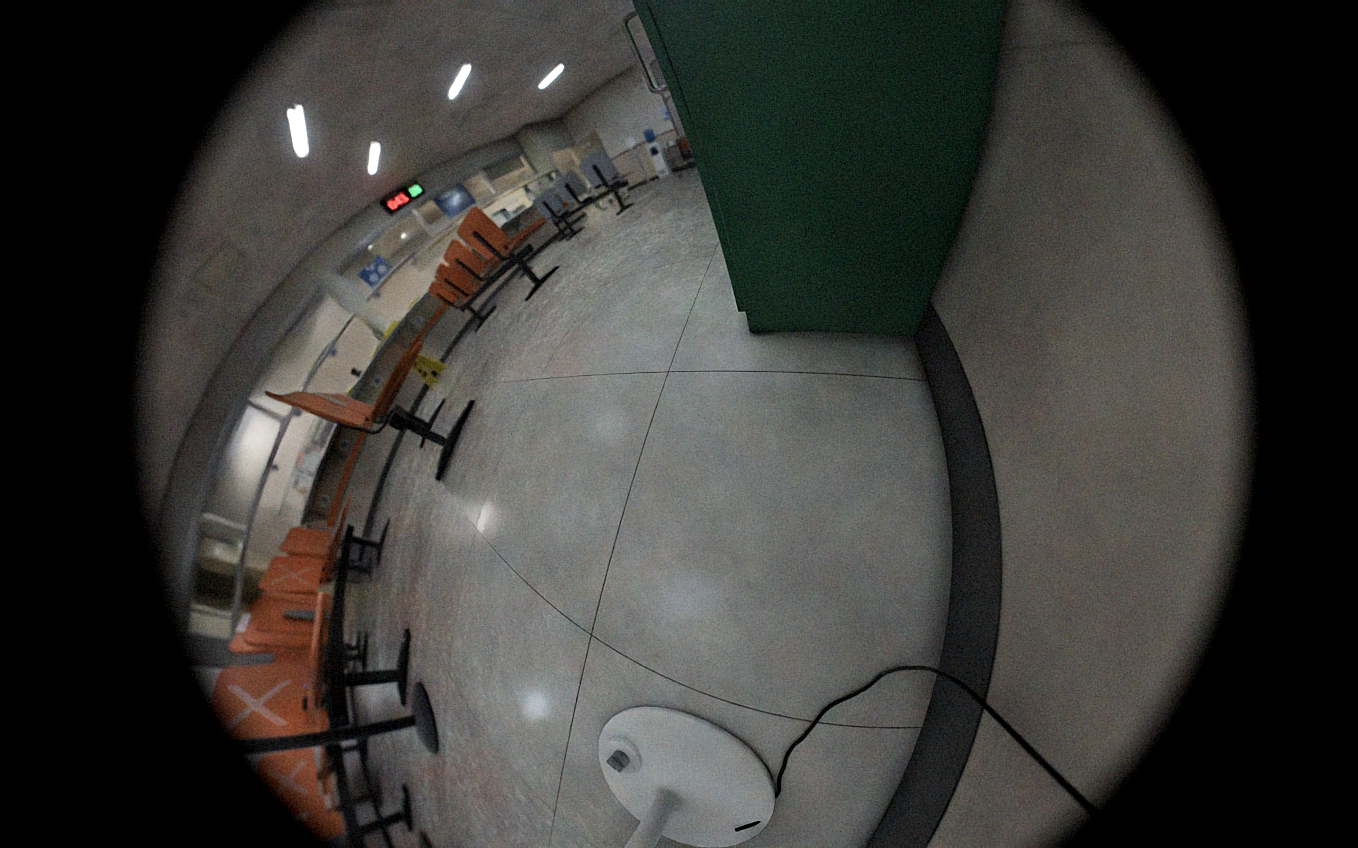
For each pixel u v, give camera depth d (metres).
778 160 0.205
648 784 0.115
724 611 0.285
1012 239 0.092
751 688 0.209
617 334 0.723
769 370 0.466
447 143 1.360
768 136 0.179
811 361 0.443
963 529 0.190
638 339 0.666
